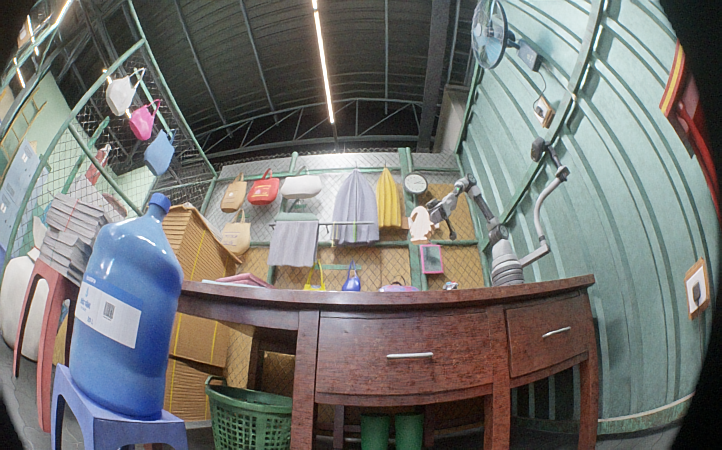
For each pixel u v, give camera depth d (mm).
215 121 4696
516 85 1072
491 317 576
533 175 1002
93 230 428
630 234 384
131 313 306
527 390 931
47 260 295
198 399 1077
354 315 632
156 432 279
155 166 1384
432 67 2427
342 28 3426
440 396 507
